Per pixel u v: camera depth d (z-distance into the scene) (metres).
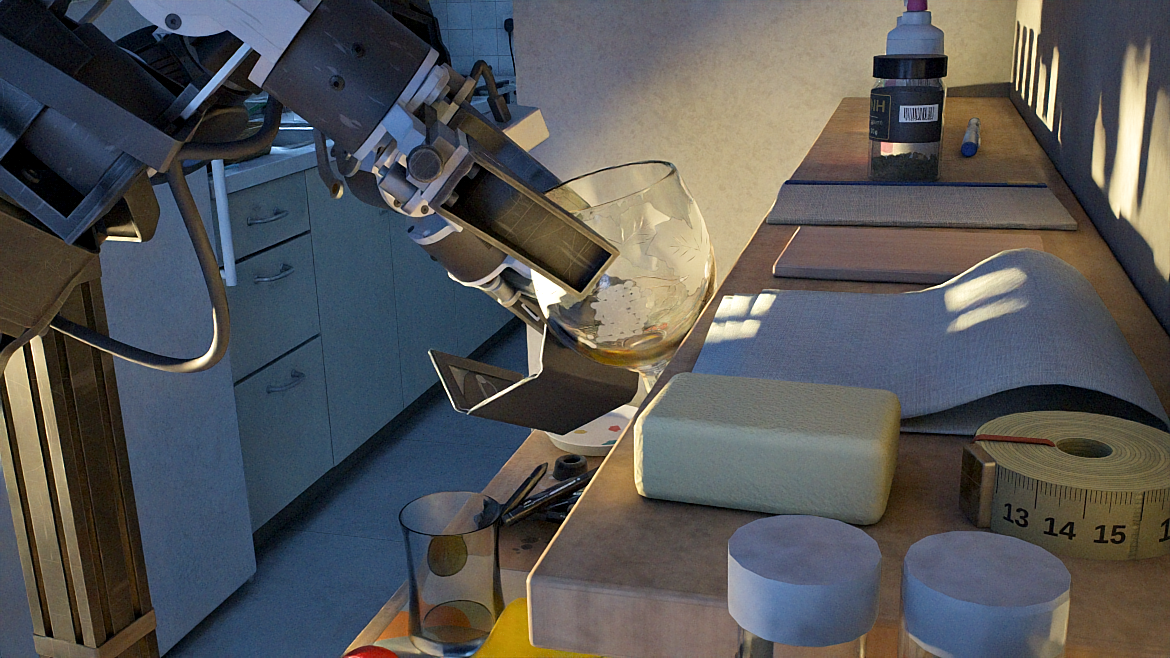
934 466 0.296
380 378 3.144
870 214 0.589
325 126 0.466
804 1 1.197
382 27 0.458
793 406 0.278
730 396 0.286
